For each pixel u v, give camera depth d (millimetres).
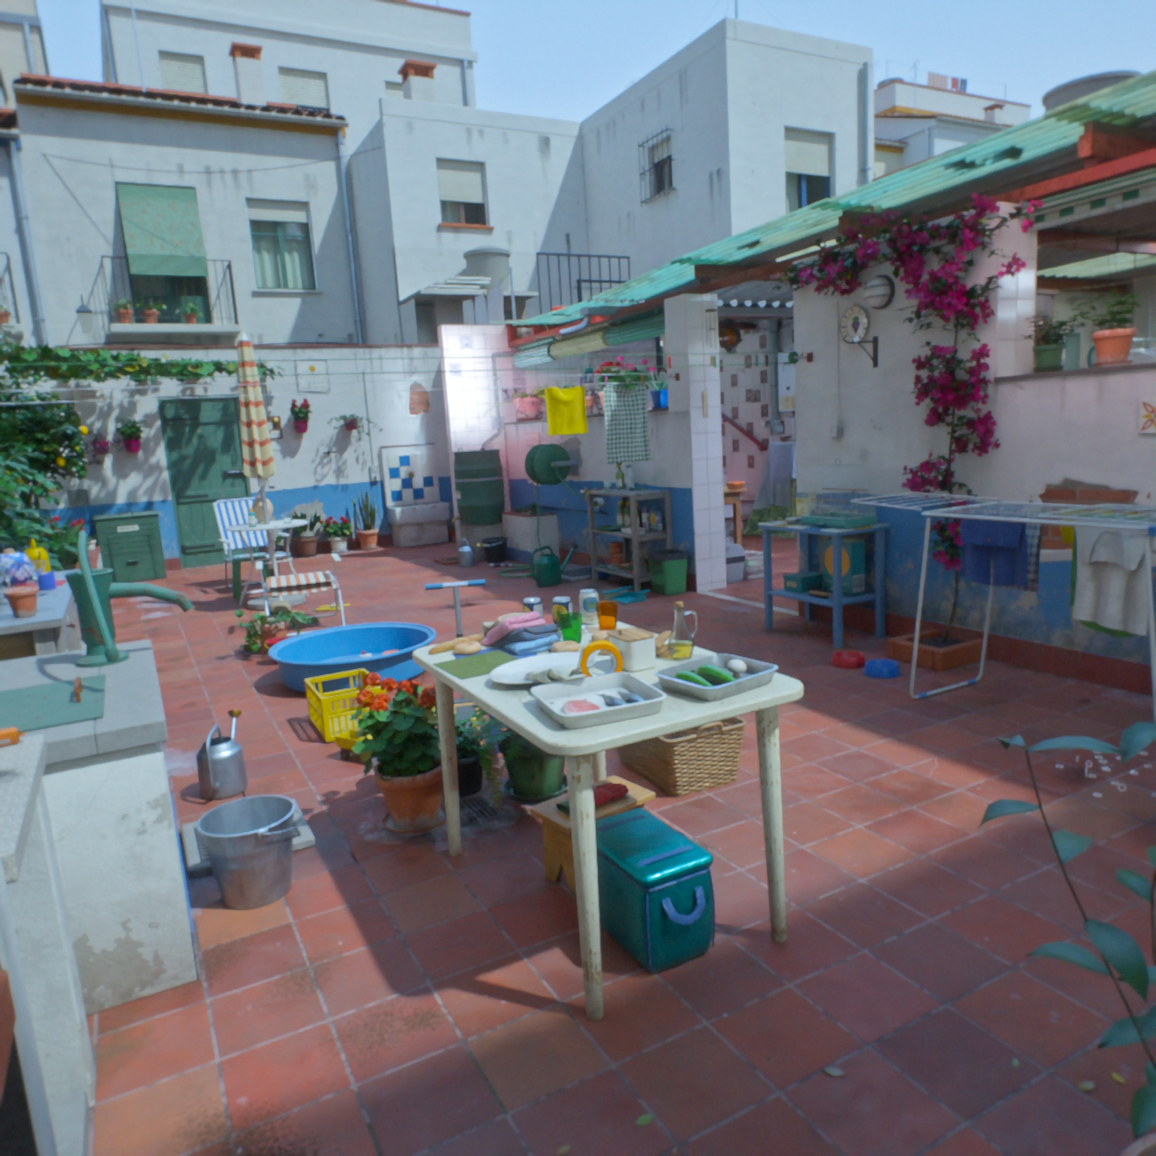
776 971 2142
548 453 8383
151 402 9990
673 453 7040
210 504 10449
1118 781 3086
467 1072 1866
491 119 13093
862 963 2154
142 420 9834
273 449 10681
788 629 5604
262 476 7402
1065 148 4353
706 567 7027
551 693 2139
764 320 10390
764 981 2107
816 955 2196
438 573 8842
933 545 4884
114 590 2731
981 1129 1637
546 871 2656
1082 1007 1949
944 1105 1700
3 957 1181
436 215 12878
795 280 5401
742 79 10741
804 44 11122
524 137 13376
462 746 3246
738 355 10932
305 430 10681
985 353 4296
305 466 10896
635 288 7320
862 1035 1904
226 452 10462
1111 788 3034
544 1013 2040
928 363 4691
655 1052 1891
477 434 9855
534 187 13555
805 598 5283
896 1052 1847
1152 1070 1099
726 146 10819
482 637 2768
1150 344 8969
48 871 1732
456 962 2260
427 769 2959
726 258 6506
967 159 4442
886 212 4727
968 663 4587
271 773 3659
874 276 4994
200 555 10467
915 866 2596
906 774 3256
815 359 5496
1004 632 4557
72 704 2269
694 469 6849
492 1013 2051
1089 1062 1786
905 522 5038
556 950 2285
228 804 2730
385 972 2236
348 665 4686
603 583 7685
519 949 2302
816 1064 1827
